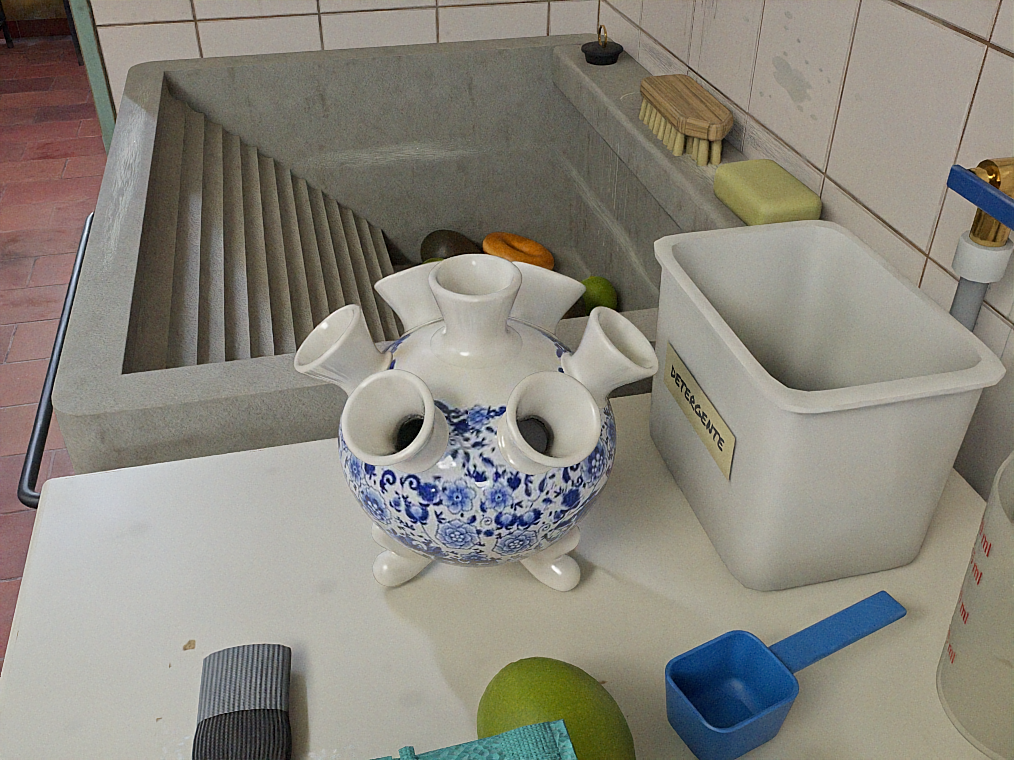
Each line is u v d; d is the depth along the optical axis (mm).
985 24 623
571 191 1387
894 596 502
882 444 452
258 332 875
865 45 752
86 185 2969
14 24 4194
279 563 518
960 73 652
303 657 468
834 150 813
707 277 563
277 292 967
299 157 1264
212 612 491
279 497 561
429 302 488
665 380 557
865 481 464
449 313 427
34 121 3412
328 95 1228
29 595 499
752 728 407
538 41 1272
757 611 493
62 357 660
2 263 2561
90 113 3477
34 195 2907
